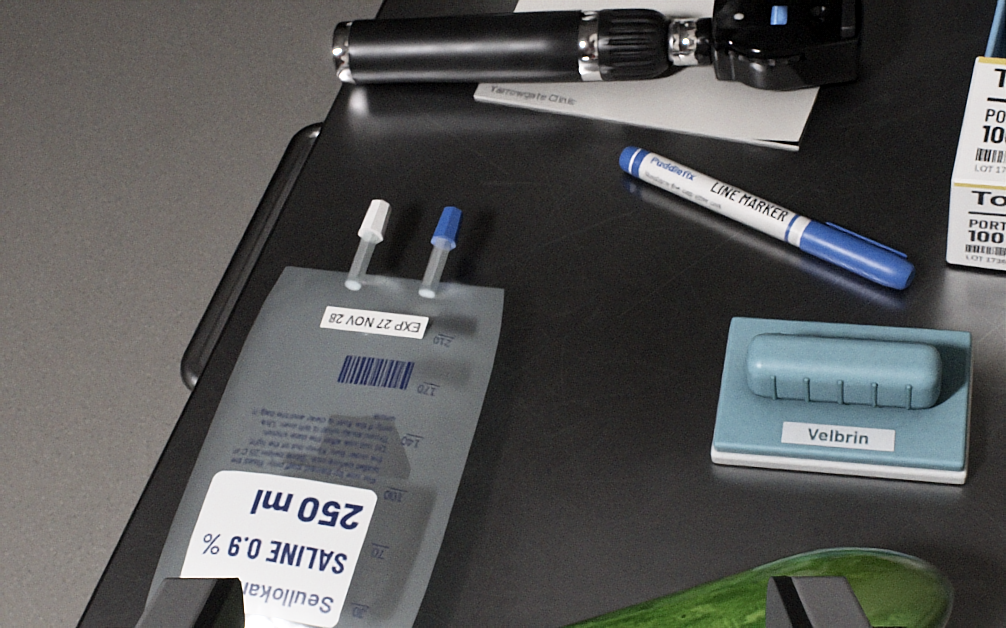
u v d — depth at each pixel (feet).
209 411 2.369
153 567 2.240
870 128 2.465
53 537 5.914
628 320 2.341
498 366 2.333
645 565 2.125
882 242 2.347
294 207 2.559
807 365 2.117
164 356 6.288
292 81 6.995
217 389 2.389
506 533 2.183
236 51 7.149
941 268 2.307
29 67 7.300
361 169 2.580
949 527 2.089
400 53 2.582
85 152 6.955
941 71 2.504
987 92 2.221
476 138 2.578
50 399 6.260
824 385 2.122
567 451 2.238
